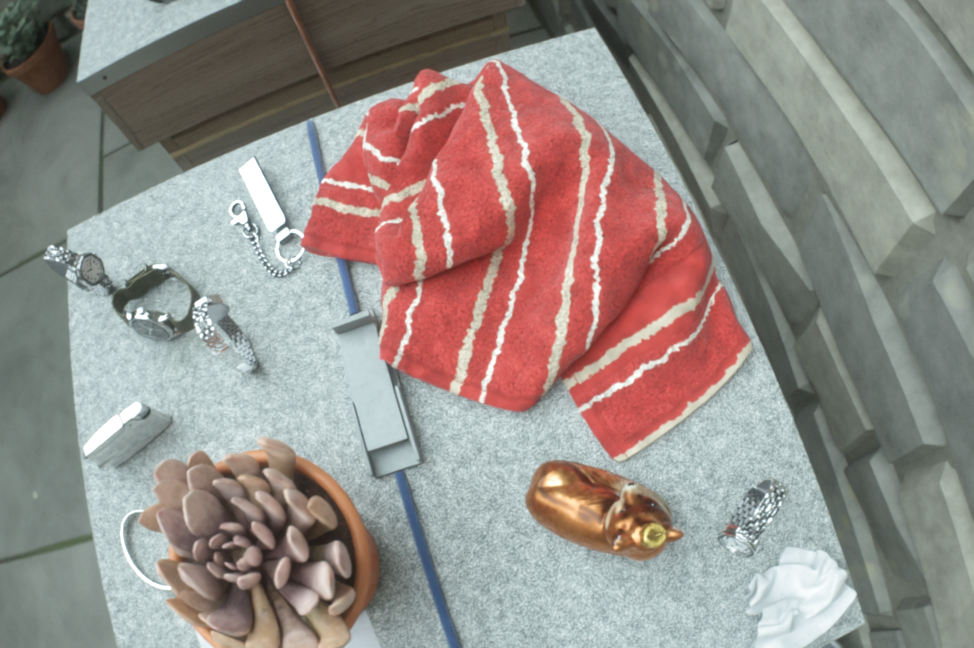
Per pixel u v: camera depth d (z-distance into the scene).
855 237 0.686
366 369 0.452
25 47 1.648
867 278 0.675
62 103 1.814
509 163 0.435
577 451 0.434
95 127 1.745
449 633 0.396
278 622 0.306
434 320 0.449
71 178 1.689
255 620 0.302
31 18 1.799
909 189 0.541
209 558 0.310
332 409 0.460
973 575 0.553
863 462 0.775
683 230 0.426
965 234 0.488
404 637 0.404
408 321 0.451
